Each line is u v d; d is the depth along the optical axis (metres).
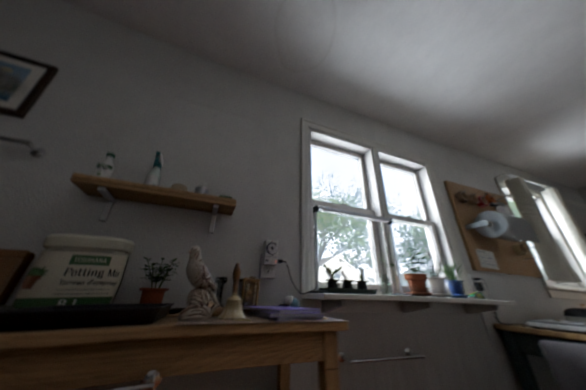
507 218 1.689
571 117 1.973
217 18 1.307
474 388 1.302
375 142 1.847
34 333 0.432
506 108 1.880
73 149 1.001
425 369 1.231
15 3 1.168
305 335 0.636
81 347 0.466
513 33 1.369
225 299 0.992
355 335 1.154
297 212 1.314
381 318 1.249
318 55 1.490
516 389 1.413
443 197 1.941
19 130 0.957
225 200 1.014
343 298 0.955
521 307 1.741
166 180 1.098
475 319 1.515
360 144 1.792
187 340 0.531
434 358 1.279
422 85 1.683
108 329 0.467
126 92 1.202
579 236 2.290
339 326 0.652
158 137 1.170
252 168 1.315
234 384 0.889
